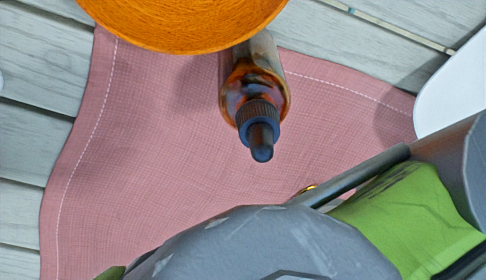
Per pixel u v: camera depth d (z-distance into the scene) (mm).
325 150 342
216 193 353
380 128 335
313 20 286
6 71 289
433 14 291
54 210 350
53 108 306
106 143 322
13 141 317
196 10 251
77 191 343
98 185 341
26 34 277
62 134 317
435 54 307
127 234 372
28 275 392
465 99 319
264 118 202
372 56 303
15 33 276
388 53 303
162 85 301
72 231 365
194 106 312
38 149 323
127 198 351
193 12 250
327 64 302
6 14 269
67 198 345
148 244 379
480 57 305
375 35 295
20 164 328
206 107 313
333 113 324
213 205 360
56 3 268
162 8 248
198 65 295
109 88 299
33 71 290
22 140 317
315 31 291
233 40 234
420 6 287
